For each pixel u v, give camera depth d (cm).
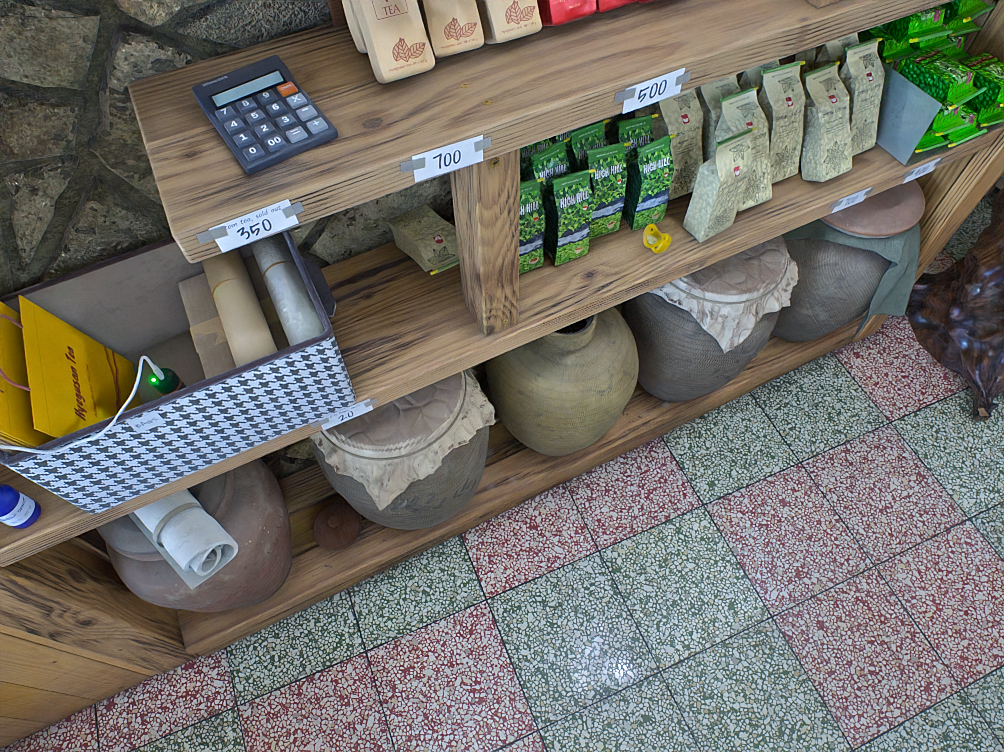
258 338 83.6
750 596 153.5
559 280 109.6
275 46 78.3
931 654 145.7
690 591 154.4
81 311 92.9
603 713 141.0
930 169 127.7
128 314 97.0
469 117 70.2
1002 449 172.2
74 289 89.7
